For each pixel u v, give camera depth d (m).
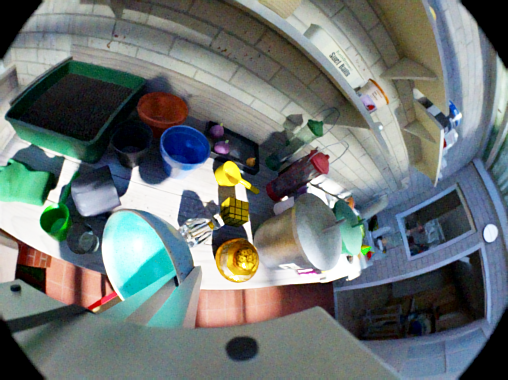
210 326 0.897
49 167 0.180
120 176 0.304
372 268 1.513
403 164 0.817
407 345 0.621
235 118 0.549
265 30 0.308
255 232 0.459
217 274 0.345
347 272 0.727
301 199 0.356
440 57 0.123
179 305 0.062
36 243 0.116
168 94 0.398
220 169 0.437
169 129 0.329
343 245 0.408
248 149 0.624
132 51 0.297
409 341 0.661
